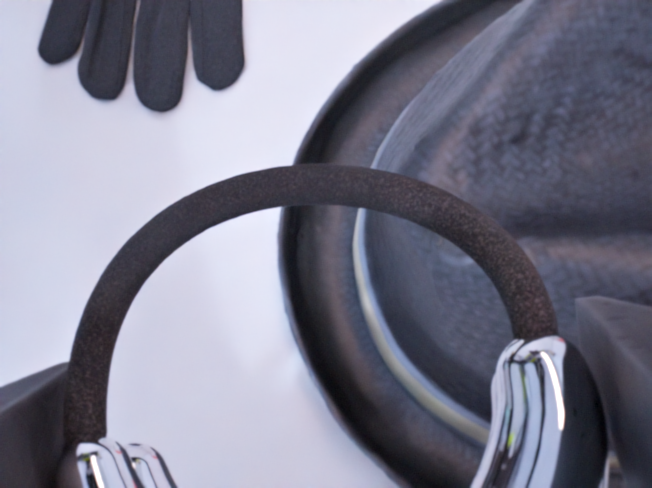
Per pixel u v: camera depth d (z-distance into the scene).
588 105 0.276
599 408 0.083
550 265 0.246
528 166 0.271
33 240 0.399
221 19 0.422
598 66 0.274
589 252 0.243
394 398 0.350
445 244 0.258
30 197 0.407
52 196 0.406
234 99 0.413
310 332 0.356
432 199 0.093
